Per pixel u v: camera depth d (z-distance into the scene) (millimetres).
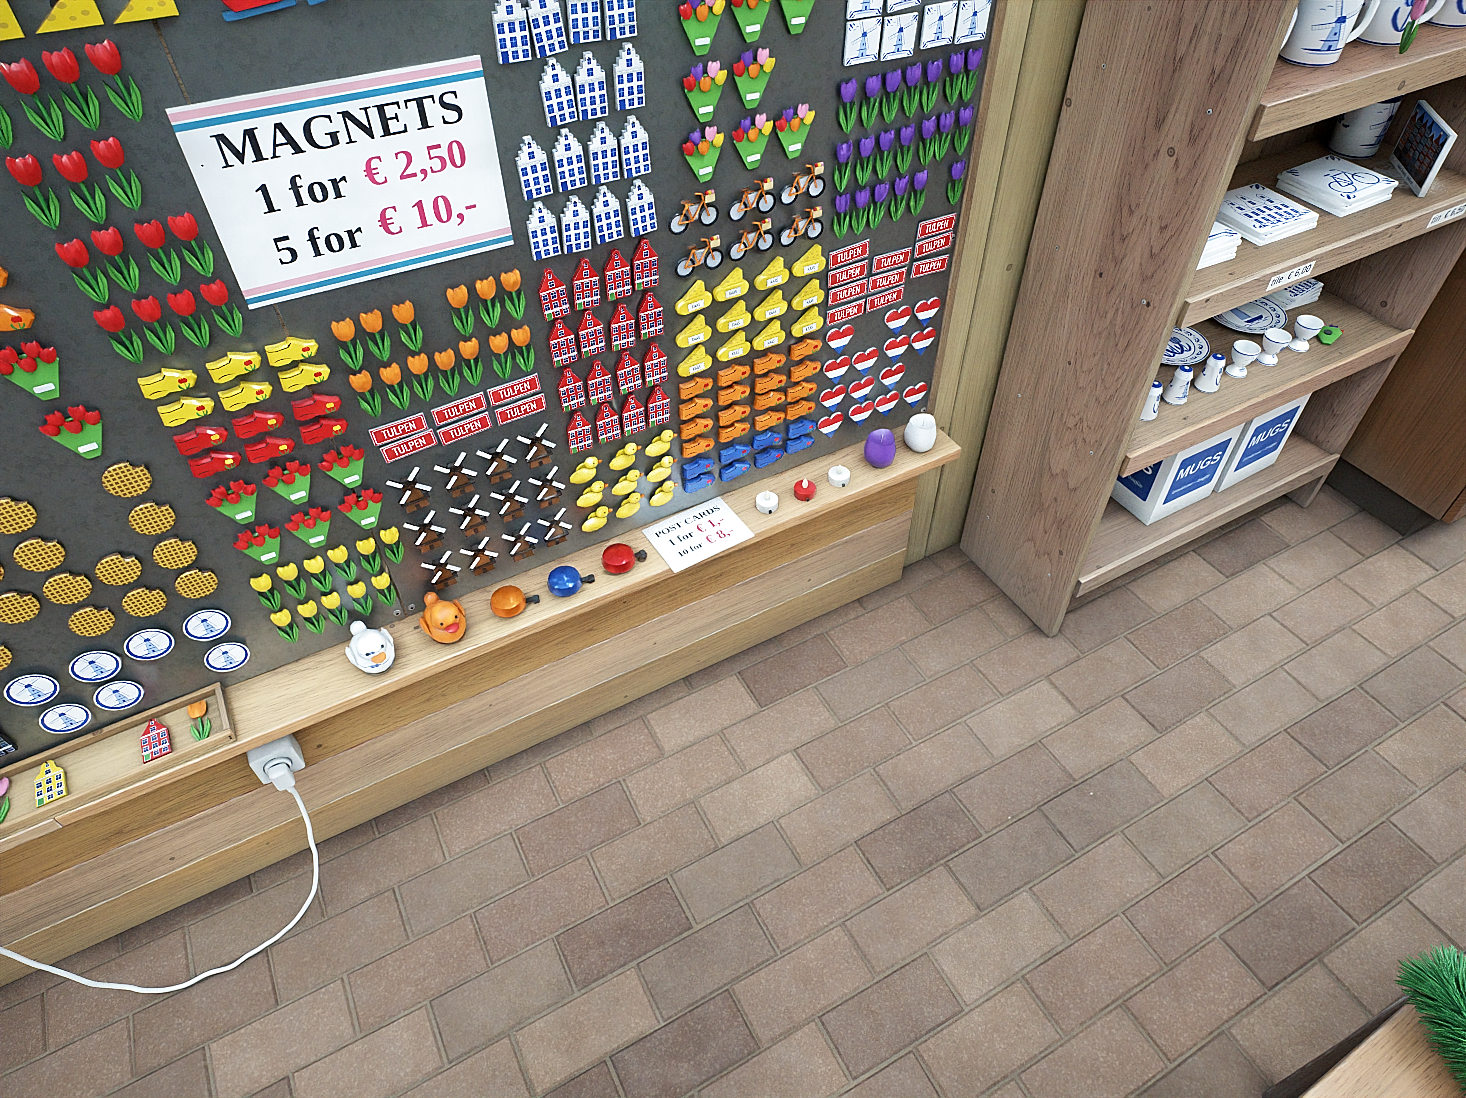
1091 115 1366
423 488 1258
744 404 1475
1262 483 2008
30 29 780
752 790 1701
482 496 1335
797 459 1625
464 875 1599
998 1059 1388
